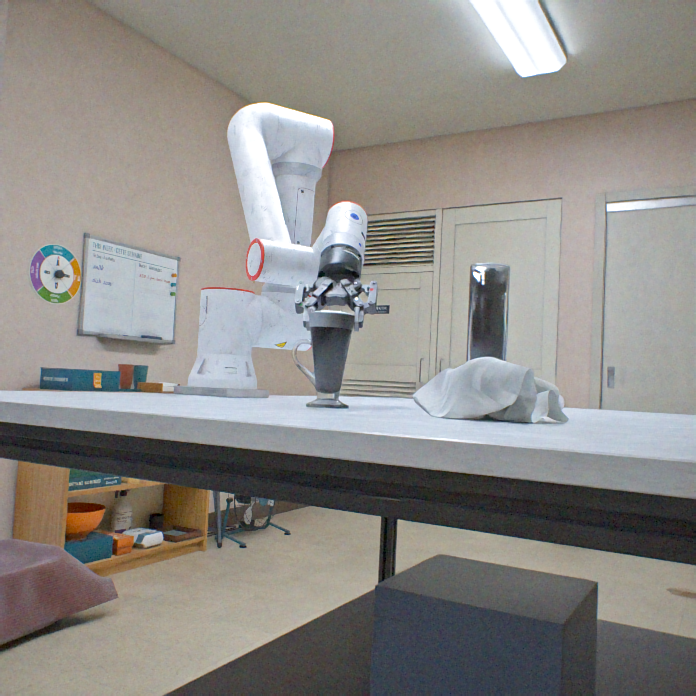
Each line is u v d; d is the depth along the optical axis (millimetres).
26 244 2941
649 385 3934
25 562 2384
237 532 3910
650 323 3955
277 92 4099
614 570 3519
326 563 3377
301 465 603
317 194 4951
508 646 1258
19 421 783
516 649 1251
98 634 2320
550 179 4283
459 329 4530
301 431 594
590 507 483
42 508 2814
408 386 4671
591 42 3344
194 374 1448
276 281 1291
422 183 4712
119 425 703
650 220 3993
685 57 3446
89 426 725
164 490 3645
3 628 2111
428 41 3410
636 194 4017
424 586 1404
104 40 3282
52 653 2147
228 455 644
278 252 1266
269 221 1309
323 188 5021
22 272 2927
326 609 2690
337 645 1708
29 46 2939
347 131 4673
